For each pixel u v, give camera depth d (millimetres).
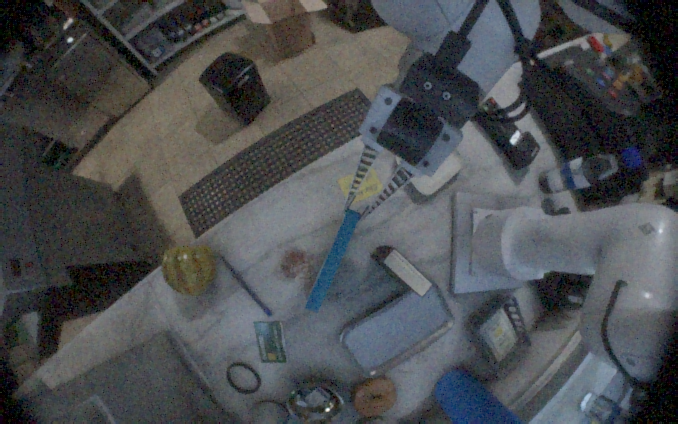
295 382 312
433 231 342
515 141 333
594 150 274
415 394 307
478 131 365
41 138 922
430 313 322
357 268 336
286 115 1347
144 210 1276
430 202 348
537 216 254
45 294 378
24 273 314
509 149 339
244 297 330
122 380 174
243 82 999
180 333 320
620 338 56
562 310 268
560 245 163
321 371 315
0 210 294
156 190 1293
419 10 75
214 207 1267
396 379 312
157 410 189
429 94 77
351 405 306
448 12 71
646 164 177
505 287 314
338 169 354
